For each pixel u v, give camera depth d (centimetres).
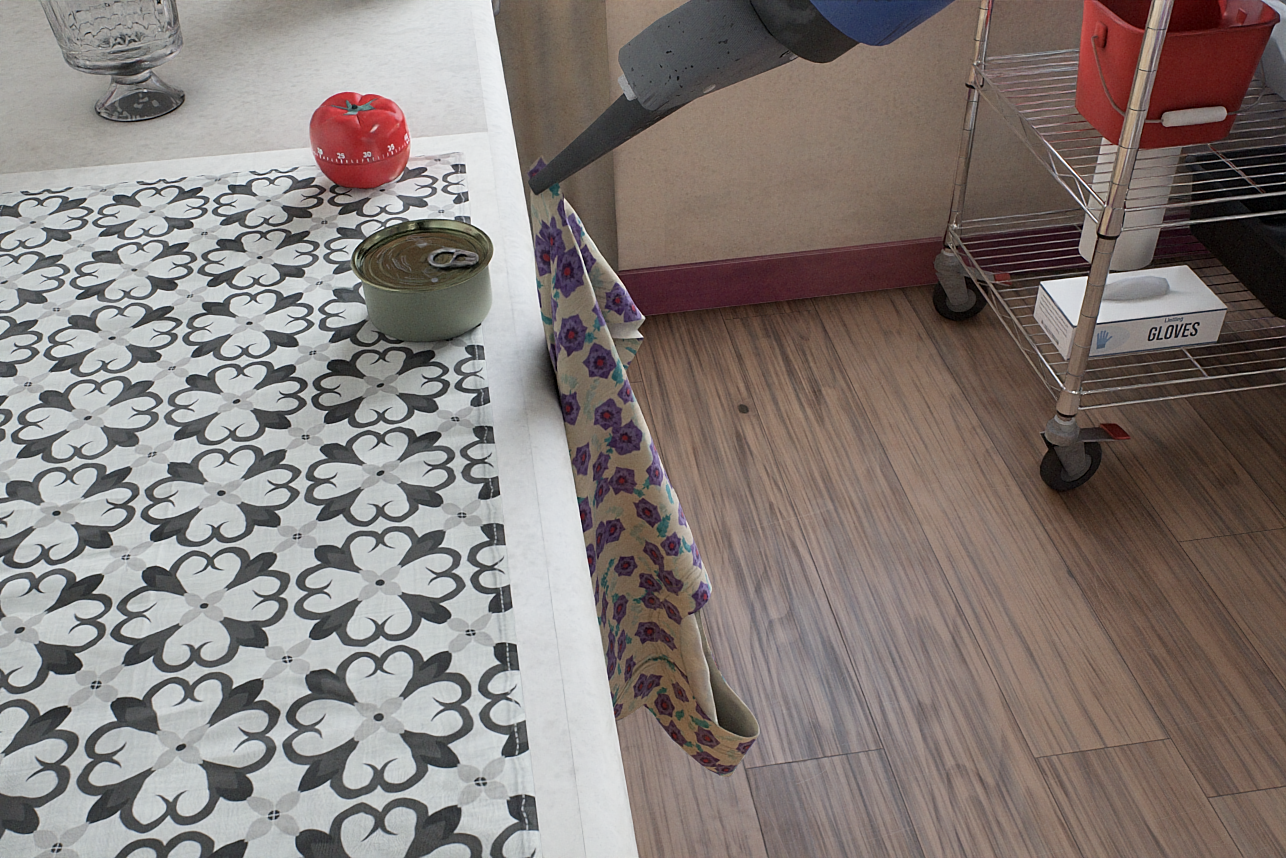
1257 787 154.2
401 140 84.5
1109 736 160.5
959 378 221.0
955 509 194.5
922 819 151.7
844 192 231.1
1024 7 214.5
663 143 219.3
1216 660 169.8
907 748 159.8
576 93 209.9
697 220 229.8
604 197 223.6
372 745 49.6
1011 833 149.9
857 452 205.8
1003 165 232.9
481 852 45.8
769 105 218.1
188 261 79.4
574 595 56.3
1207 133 177.9
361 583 56.7
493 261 78.6
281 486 62.1
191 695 51.9
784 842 149.6
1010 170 233.8
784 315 238.1
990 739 160.6
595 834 46.5
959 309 232.9
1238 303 237.0
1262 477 198.5
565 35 203.8
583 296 66.7
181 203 85.4
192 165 90.1
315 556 58.1
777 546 189.0
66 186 87.9
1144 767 156.8
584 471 71.2
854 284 242.3
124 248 80.8
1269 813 151.4
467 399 67.3
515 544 58.5
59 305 75.7
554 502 61.0
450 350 70.9
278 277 77.6
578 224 67.0
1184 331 190.3
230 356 71.0
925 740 160.7
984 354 226.4
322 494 61.5
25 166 90.5
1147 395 215.7
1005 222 223.4
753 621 177.3
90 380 69.6
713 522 193.6
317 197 85.7
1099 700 165.0
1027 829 150.3
